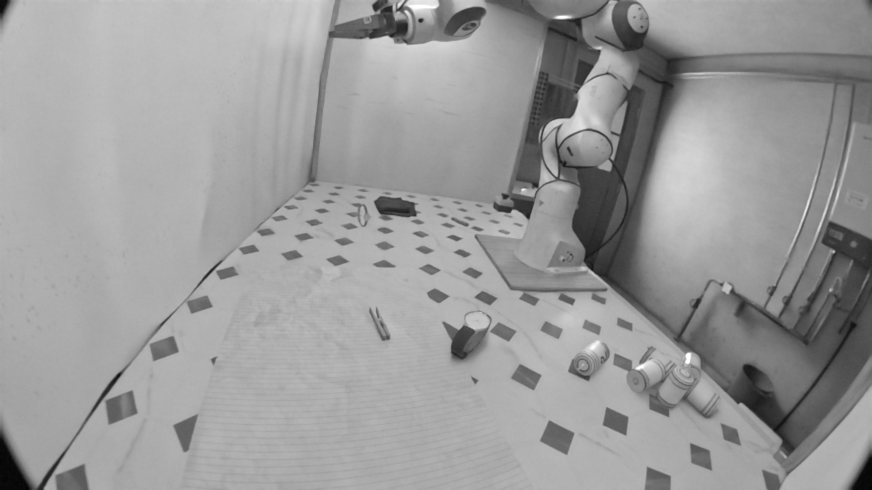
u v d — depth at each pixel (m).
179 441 0.173
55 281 0.128
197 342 0.293
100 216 0.185
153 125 0.249
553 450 0.261
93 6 0.111
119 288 0.216
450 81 1.128
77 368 0.139
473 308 0.521
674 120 2.157
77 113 0.135
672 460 0.232
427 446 0.254
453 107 1.172
